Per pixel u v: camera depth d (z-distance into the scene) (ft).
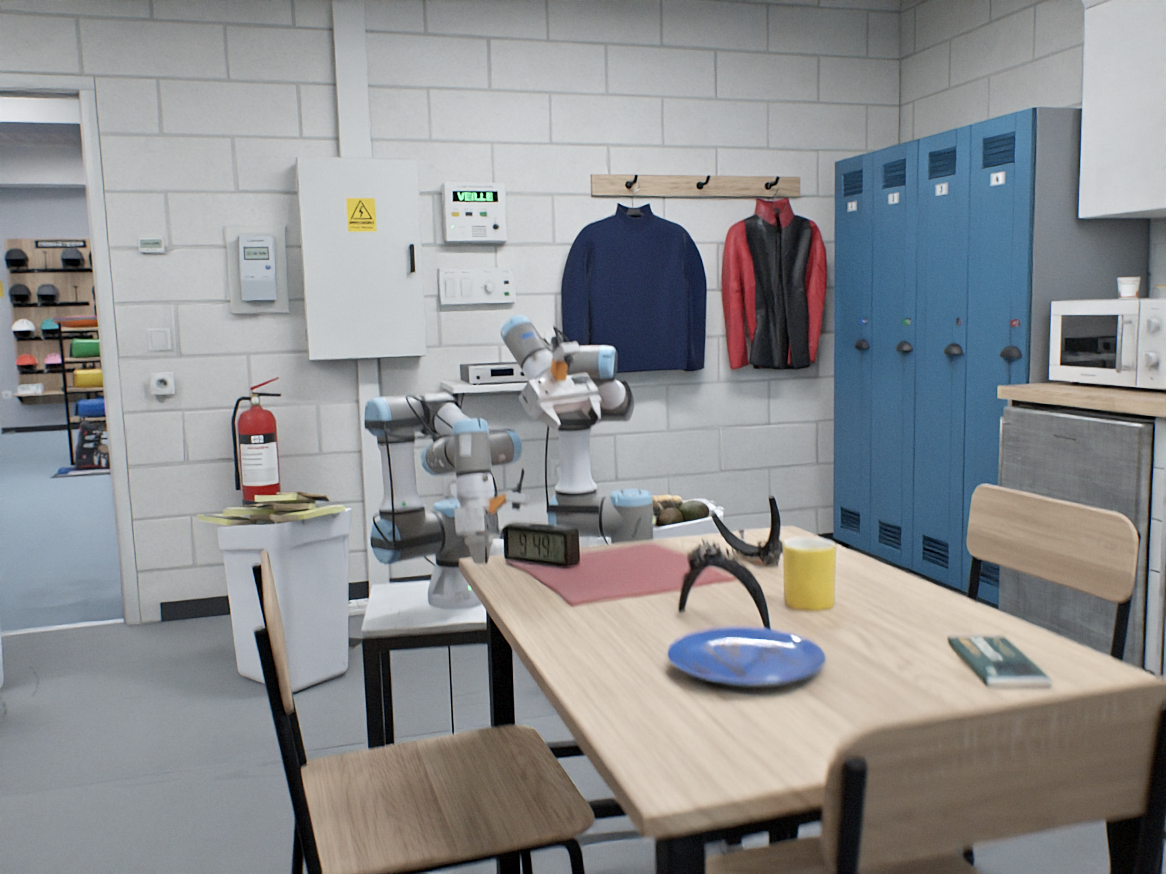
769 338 14.701
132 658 11.564
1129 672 3.978
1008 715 3.006
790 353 14.853
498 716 5.996
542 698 10.054
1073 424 9.586
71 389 26.723
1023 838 7.227
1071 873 6.776
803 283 14.662
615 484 14.579
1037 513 6.039
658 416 14.662
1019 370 10.820
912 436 12.756
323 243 12.569
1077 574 5.736
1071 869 6.823
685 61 14.176
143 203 12.323
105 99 12.070
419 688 10.408
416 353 13.066
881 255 13.165
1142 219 10.974
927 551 12.615
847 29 14.860
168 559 12.870
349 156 12.813
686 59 14.177
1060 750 3.101
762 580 5.430
